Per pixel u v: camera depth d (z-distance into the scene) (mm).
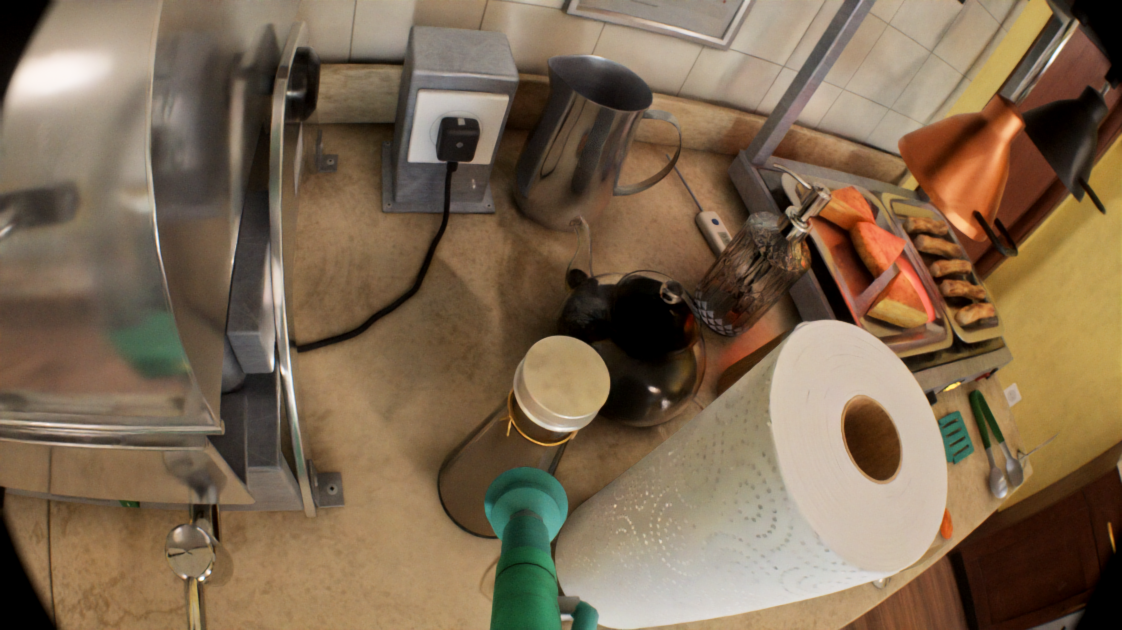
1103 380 1257
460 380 471
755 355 517
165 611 272
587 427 484
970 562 1450
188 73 120
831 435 197
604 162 528
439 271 527
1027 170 1437
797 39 668
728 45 648
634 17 592
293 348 318
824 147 844
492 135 499
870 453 225
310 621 317
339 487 382
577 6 563
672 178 731
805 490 179
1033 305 1619
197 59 126
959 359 659
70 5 73
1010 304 1738
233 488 217
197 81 131
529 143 552
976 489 604
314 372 429
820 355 220
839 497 182
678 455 261
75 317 112
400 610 347
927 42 687
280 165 257
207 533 223
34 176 85
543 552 150
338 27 514
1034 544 1193
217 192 175
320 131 528
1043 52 568
